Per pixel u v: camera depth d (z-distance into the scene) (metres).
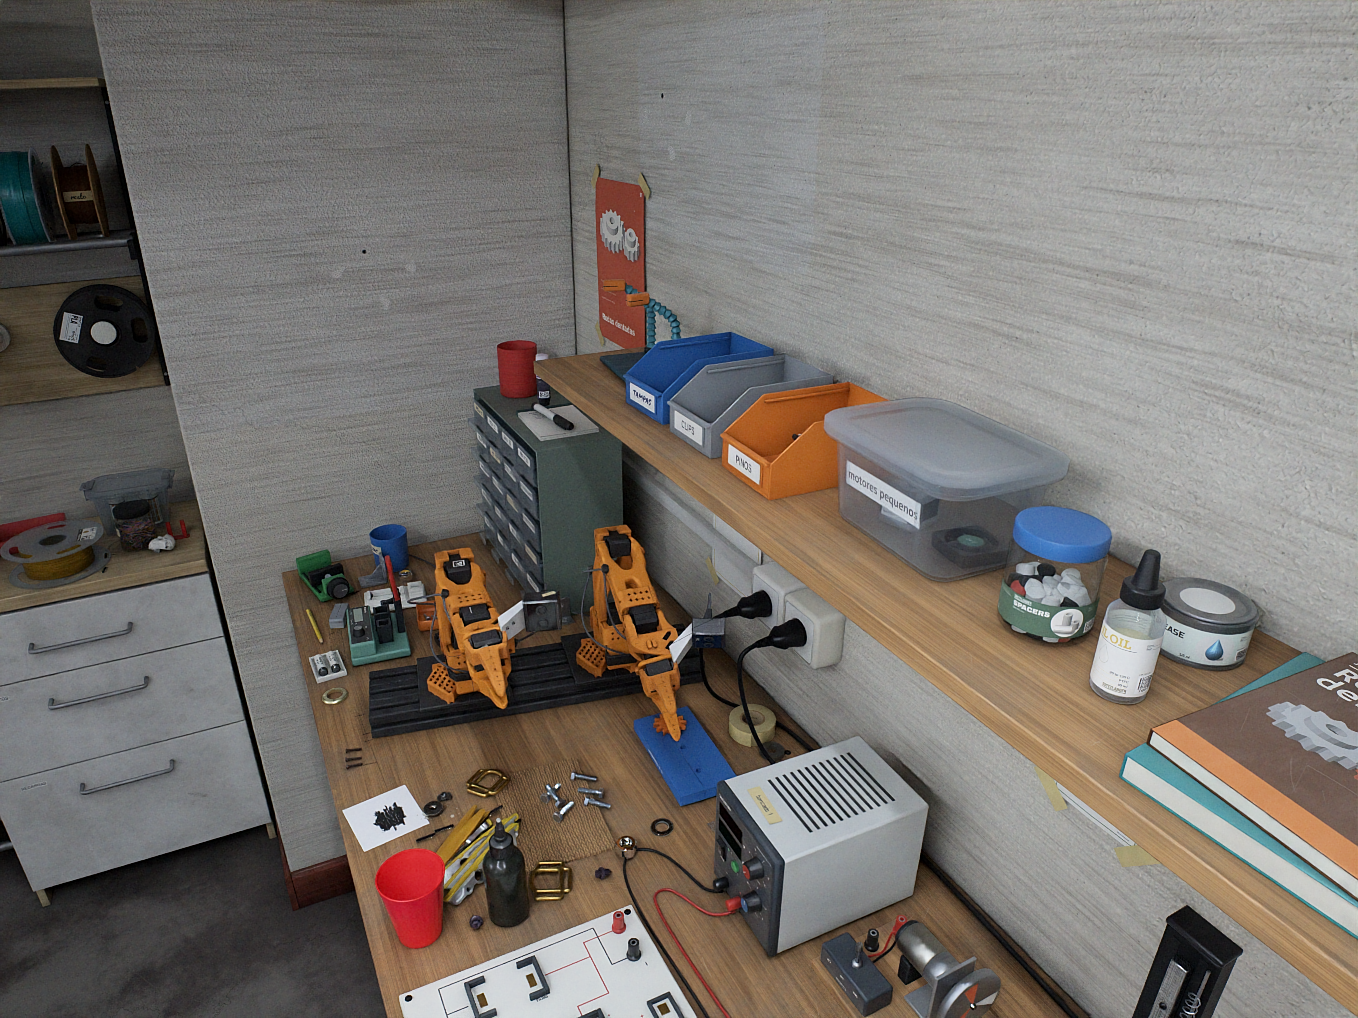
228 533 1.717
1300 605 0.649
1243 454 0.668
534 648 1.465
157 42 1.374
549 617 1.048
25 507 2.086
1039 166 0.784
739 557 1.397
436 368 1.784
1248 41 0.604
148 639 1.952
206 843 2.289
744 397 0.981
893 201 0.961
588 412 1.178
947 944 0.998
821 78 1.026
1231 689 0.609
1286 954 0.433
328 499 1.783
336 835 2.093
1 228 1.863
